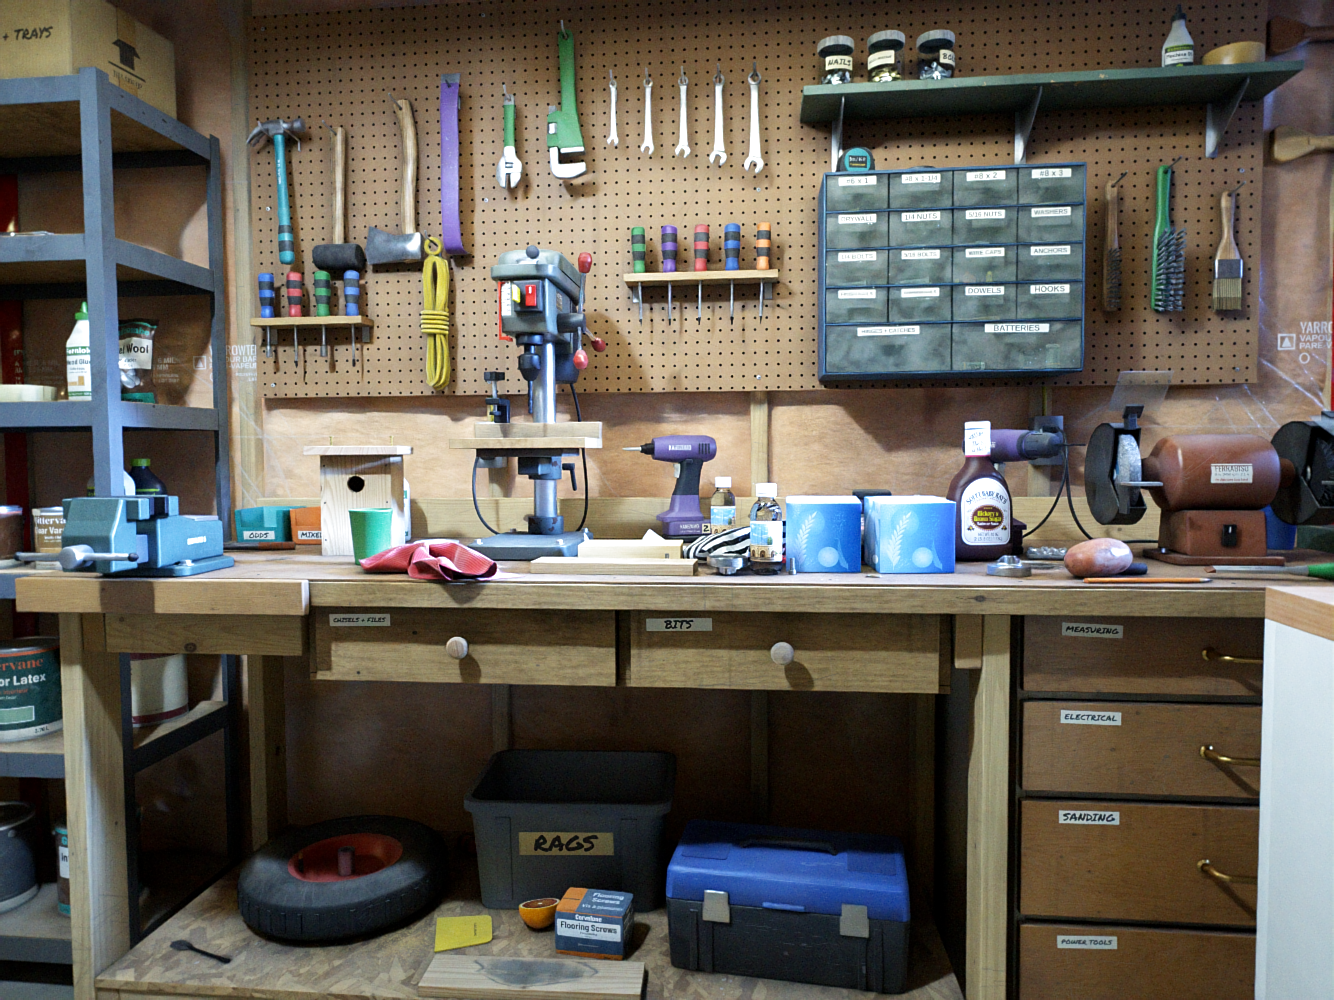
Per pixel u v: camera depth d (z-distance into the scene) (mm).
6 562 1815
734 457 2002
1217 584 1230
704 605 1288
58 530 1779
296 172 2026
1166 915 1297
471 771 2107
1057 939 1316
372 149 2004
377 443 2103
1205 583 1240
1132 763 1292
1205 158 1813
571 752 1923
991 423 1940
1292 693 976
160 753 1848
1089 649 1291
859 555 1365
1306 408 1875
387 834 1829
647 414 2025
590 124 1947
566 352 1802
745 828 1619
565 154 1898
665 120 1929
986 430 1506
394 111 1994
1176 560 1434
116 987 1467
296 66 2014
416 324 2013
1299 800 963
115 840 1523
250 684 1984
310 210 2027
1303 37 1793
